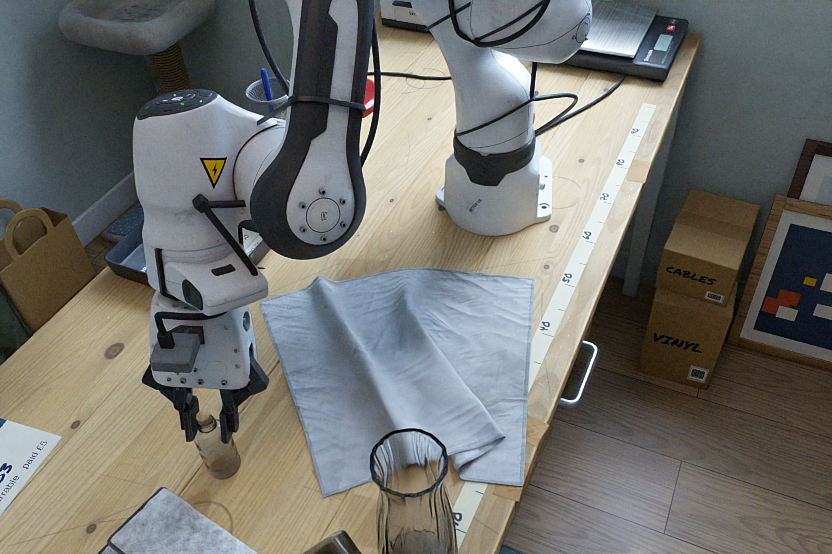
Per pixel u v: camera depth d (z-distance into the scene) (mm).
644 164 1244
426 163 1281
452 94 1437
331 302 1020
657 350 1788
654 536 1558
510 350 970
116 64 2273
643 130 1315
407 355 970
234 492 844
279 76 741
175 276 678
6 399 958
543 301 1031
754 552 1522
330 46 599
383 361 968
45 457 889
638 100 1387
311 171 615
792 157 1672
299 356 982
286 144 614
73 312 1065
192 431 799
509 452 861
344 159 629
